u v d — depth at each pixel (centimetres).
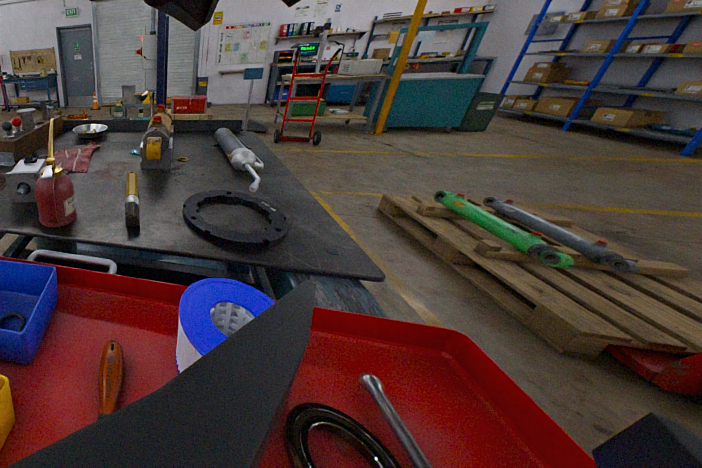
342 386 27.2
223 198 60.0
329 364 29.1
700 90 265.7
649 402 98.3
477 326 127.4
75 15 680.1
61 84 766.4
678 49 283.7
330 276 40.3
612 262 129.7
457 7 500.4
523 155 294.7
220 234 47.2
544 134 348.2
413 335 29.4
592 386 103.6
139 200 62.7
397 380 27.4
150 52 126.7
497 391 24.7
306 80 395.1
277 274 44.8
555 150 301.5
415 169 280.3
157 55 120.0
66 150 99.6
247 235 46.5
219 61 636.6
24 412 26.9
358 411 25.3
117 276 37.9
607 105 347.7
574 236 142.6
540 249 136.5
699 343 102.4
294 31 561.6
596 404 98.7
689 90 271.6
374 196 237.4
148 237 49.9
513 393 23.5
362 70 376.8
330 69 551.2
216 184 67.6
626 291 123.9
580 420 95.0
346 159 314.8
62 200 52.8
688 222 182.9
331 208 224.7
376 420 24.6
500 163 280.7
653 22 316.8
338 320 31.2
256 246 45.0
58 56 737.7
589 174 249.0
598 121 329.3
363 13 538.2
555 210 203.7
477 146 325.8
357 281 39.2
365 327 30.6
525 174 256.5
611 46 324.8
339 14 548.5
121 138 110.2
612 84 344.5
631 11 312.2
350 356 29.7
